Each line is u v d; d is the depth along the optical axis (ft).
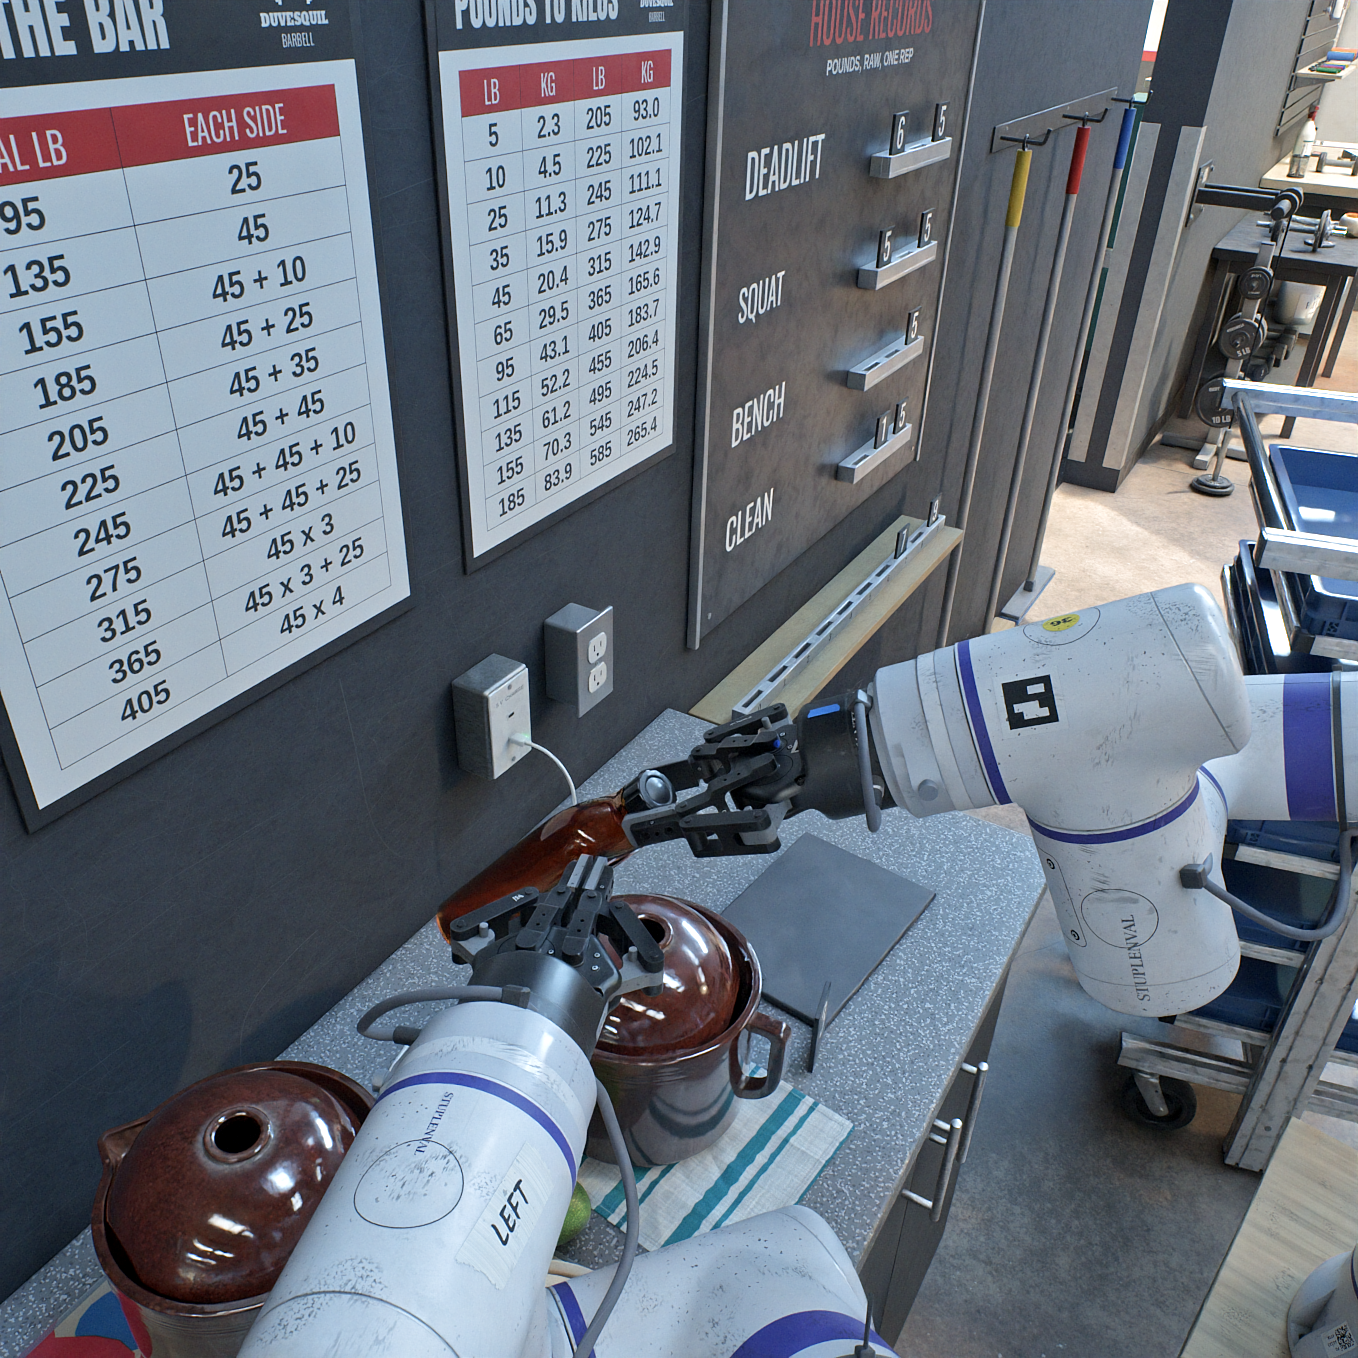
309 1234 1.517
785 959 4.082
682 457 4.857
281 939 3.564
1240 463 16.349
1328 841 5.820
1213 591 13.050
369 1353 1.330
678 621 5.283
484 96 3.226
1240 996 6.421
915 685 2.236
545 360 3.824
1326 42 21.126
